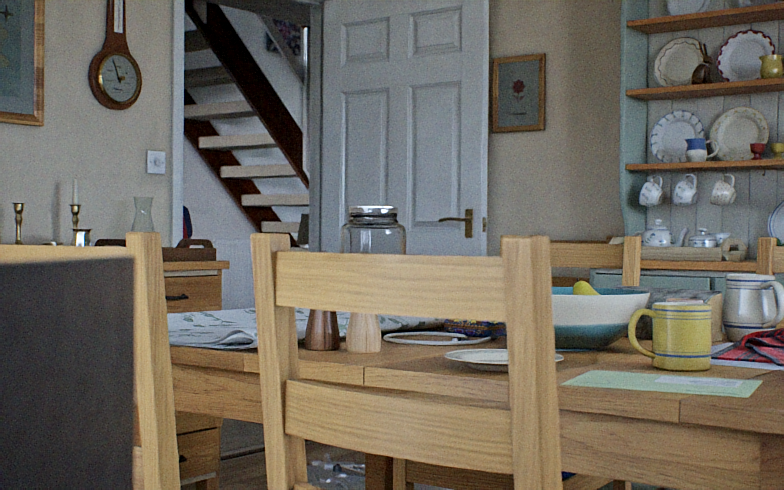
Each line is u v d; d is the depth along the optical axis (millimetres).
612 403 1296
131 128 3991
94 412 580
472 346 1812
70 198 3780
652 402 1266
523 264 968
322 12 4920
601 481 2379
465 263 1010
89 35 3837
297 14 7127
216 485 3747
